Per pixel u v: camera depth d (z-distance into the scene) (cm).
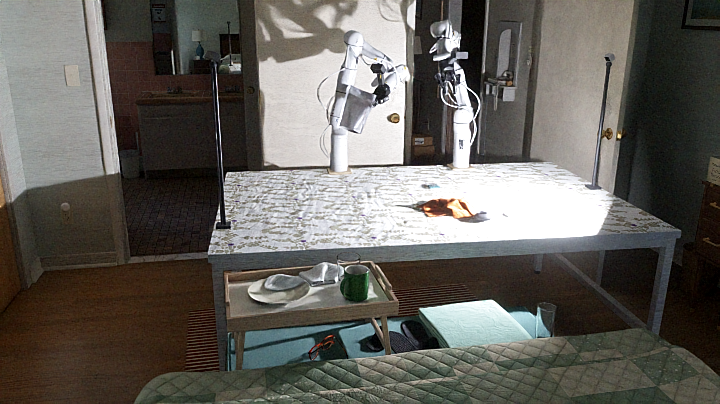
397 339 208.5
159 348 291.1
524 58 444.4
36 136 355.3
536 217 261.3
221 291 226.3
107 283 360.5
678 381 161.8
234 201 281.9
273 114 372.2
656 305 256.5
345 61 309.3
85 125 358.7
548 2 382.6
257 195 291.3
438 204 269.0
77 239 378.3
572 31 359.2
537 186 308.0
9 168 333.6
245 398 156.8
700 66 365.8
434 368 169.1
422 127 702.6
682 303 337.7
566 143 373.6
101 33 348.6
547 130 394.2
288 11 354.2
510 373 165.6
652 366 168.5
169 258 396.0
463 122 331.3
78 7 338.8
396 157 385.8
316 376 164.8
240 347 179.3
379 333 198.5
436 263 391.2
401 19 359.9
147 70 598.5
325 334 212.4
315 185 308.4
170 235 438.4
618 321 317.9
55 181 365.1
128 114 607.7
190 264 388.3
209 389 160.0
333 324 219.3
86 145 362.2
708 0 354.0
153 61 597.2
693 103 373.3
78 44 344.6
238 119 579.2
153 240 428.6
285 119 373.6
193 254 402.7
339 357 198.3
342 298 193.0
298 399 154.2
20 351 287.5
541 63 395.9
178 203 511.7
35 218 369.5
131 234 440.0
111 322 315.2
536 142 408.9
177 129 571.2
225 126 578.9
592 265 355.2
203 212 488.9
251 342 207.1
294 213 265.4
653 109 410.1
